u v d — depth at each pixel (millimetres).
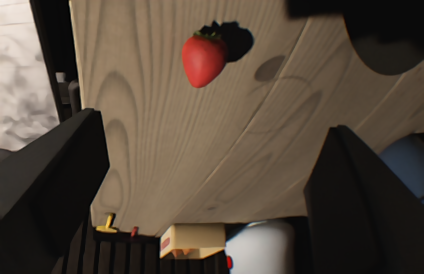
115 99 173
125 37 132
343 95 116
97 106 182
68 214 54
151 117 181
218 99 153
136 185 282
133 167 248
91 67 154
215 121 171
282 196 260
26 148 56
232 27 110
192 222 379
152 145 210
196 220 368
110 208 363
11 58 351
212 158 211
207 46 105
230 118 165
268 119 156
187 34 121
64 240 53
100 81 162
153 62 141
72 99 308
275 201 275
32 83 386
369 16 55
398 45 51
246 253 334
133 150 222
